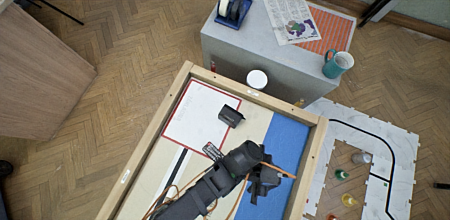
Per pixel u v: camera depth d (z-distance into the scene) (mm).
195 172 756
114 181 1363
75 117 1499
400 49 1744
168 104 794
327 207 1337
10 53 1010
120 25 1770
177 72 1633
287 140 800
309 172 722
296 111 795
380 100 1589
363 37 1778
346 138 1483
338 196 1360
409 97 1602
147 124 1493
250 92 816
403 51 1738
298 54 852
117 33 1743
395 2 1623
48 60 1198
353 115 1541
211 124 816
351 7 1851
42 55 1155
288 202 731
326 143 1468
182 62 1663
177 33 1754
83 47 1692
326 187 1376
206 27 887
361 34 1788
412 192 1378
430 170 1427
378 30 1805
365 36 1782
